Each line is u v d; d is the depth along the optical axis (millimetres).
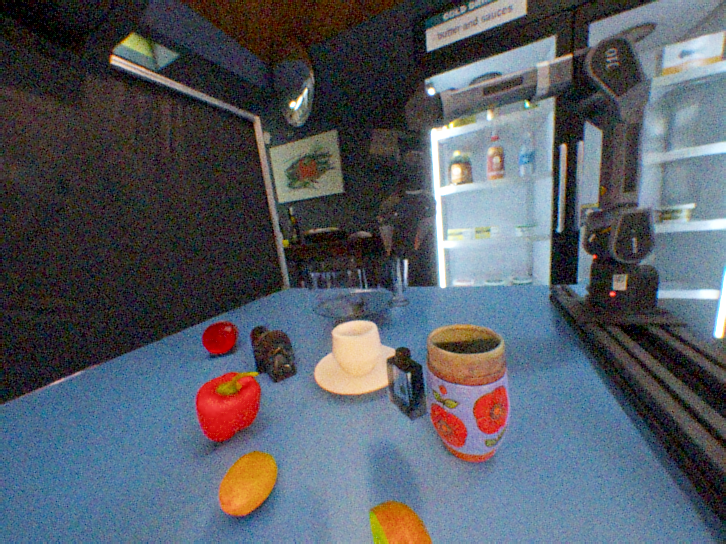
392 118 2055
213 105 923
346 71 2112
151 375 551
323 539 223
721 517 201
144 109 748
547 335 517
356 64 2069
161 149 785
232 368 539
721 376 297
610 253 448
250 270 1079
